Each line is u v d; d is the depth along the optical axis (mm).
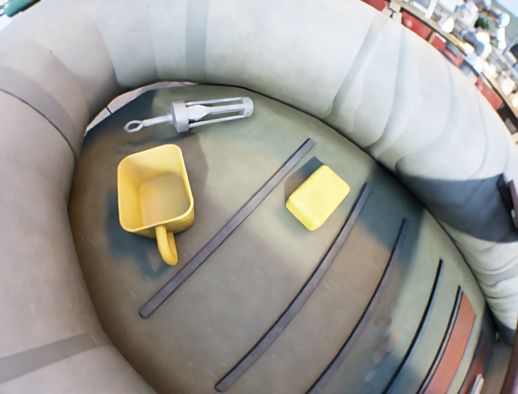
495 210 144
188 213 279
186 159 421
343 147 445
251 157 423
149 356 265
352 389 227
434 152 233
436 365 199
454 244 330
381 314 283
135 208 340
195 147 435
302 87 355
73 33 192
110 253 335
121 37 262
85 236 348
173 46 318
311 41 263
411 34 170
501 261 138
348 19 211
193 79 437
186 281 319
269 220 364
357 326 273
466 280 281
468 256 258
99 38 238
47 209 194
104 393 111
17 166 156
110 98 385
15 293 103
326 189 340
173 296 308
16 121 149
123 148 439
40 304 124
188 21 270
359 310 290
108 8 205
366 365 245
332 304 299
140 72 364
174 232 338
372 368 240
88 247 339
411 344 246
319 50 269
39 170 196
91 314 202
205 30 288
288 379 249
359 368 244
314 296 306
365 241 344
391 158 336
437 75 163
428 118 211
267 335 275
